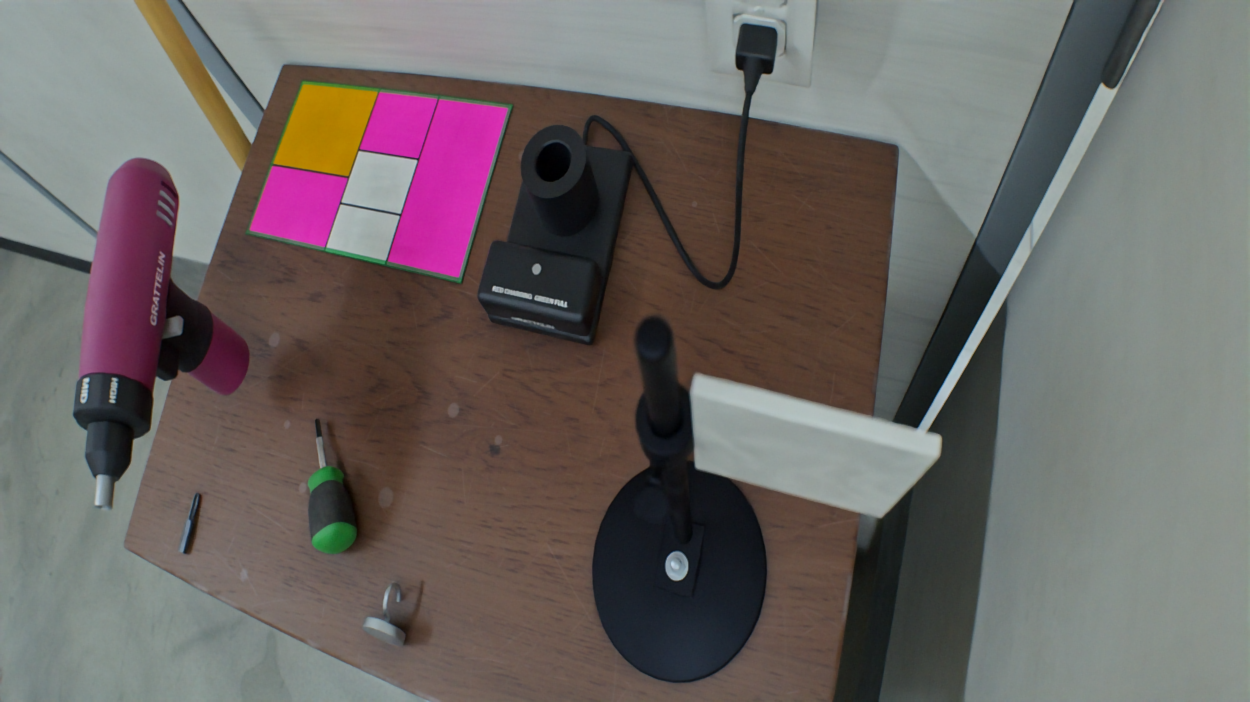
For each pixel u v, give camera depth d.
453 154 0.658
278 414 0.620
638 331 0.237
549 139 0.568
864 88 0.545
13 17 0.808
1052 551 0.446
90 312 0.445
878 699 0.996
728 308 0.566
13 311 1.967
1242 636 0.225
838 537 0.502
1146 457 0.332
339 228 0.661
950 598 0.706
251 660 1.496
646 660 0.499
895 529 1.158
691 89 0.612
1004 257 0.650
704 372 0.556
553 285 0.556
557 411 0.570
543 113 0.652
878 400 1.028
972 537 0.667
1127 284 0.389
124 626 1.582
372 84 0.705
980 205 0.609
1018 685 0.458
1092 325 0.440
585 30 0.590
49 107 1.020
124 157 1.107
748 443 0.288
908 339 0.852
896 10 0.473
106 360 0.436
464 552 0.553
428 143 0.667
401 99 0.689
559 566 0.536
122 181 0.474
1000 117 0.517
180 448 0.633
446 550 0.556
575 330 0.558
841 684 1.264
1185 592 0.271
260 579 0.580
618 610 0.511
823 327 0.547
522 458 0.565
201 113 0.901
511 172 0.641
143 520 0.620
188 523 0.601
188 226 1.303
